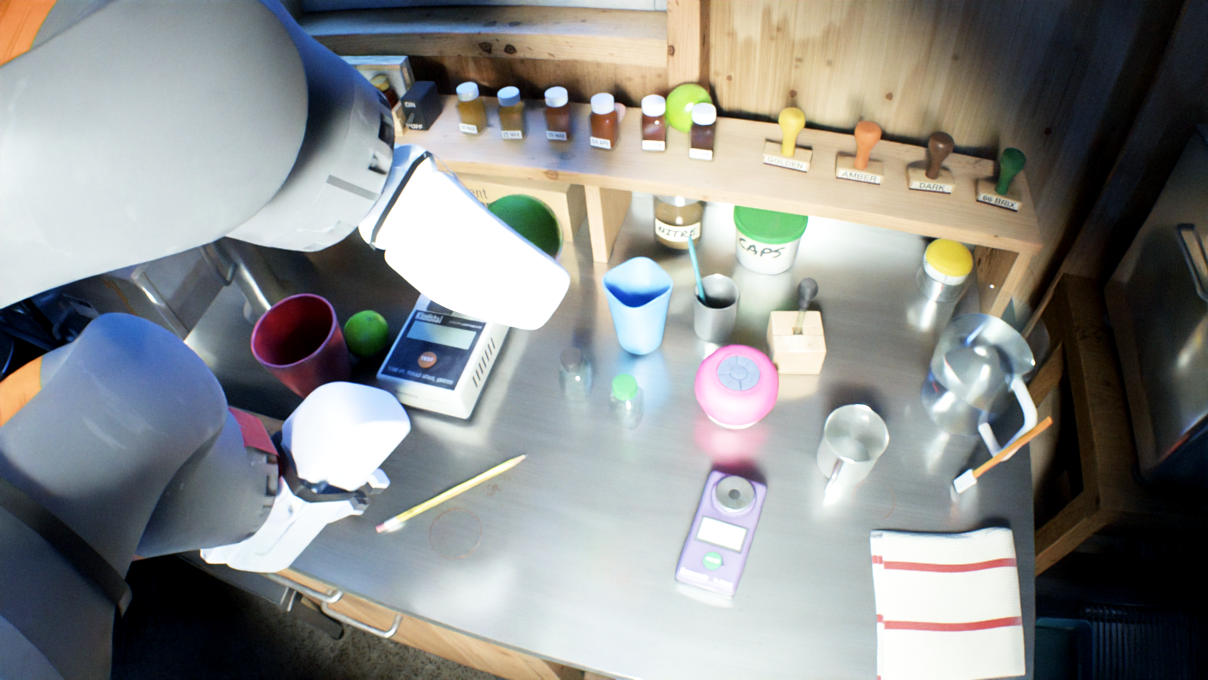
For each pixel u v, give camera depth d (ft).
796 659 1.759
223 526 1.213
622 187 2.426
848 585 1.887
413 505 2.169
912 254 2.745
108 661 0.687
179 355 1.073
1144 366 1.970
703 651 1.803
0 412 0.869
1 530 0.597
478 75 3.136
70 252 0.573
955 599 1.791
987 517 1.968
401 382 2.281
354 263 2.948
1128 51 2.063
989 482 2.047
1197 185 1.712
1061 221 2.793
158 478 0.876
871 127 2.136
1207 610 2.267
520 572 2.001
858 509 2.045
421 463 2.272
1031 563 1.841
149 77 0.555
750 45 2.644
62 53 0.491
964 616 1.750
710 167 2.399
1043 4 2.076
